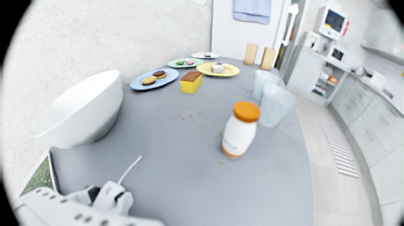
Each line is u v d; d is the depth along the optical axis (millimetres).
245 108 110
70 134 83
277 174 137
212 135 187
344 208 397
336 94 1263
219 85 324
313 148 873
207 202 113
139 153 152
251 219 98
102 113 124
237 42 759
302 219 87
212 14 695
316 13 855
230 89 309
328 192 539
